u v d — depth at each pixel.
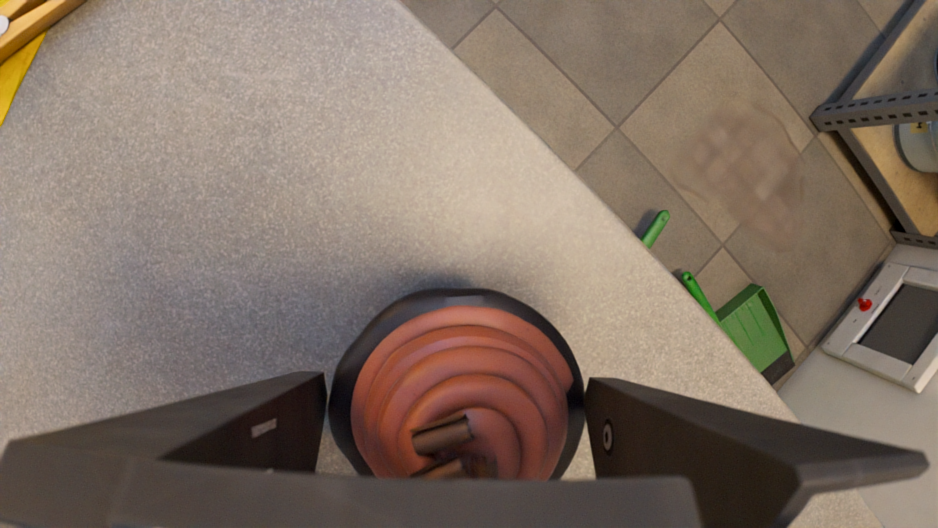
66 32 0.170
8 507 0.050
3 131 0.172
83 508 0.052
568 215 0.187
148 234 0.180
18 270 0.178
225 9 0.173
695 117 1.100
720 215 1.126
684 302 0.193
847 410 0.978
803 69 1.101
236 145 0.178
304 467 0.128
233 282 0.183
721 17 1.078
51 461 0.055
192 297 0.183
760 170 1.119
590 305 0.191
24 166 0.174
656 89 1.089
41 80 0.171
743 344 1.159
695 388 0.197
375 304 0.187
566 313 0.191
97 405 0.186
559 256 0.189
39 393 0.184
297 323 0.186
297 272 0.184
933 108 0.774
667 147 1.104
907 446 0.807
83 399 0.185
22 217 0.176
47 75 0.171
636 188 1.110
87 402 0.185
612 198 1.109
